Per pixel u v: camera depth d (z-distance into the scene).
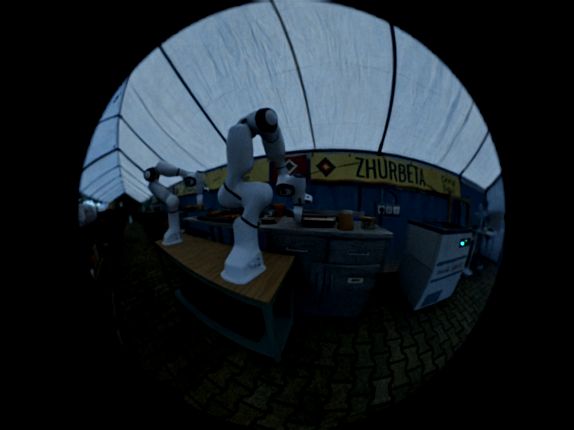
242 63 0.412
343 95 0.681
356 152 1.266
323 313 0.710
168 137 0.990
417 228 0.759
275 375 0.303
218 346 0.439
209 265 0.490
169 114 0.671
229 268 0.417
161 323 0.348
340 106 0.796
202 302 0.636
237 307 0.688
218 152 1.543
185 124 0.936
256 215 0.490
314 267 0.690
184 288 0.710
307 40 0.229
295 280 0.737
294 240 0.706
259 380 0.247
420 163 0.968
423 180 0.952
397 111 0.596
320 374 0.300
